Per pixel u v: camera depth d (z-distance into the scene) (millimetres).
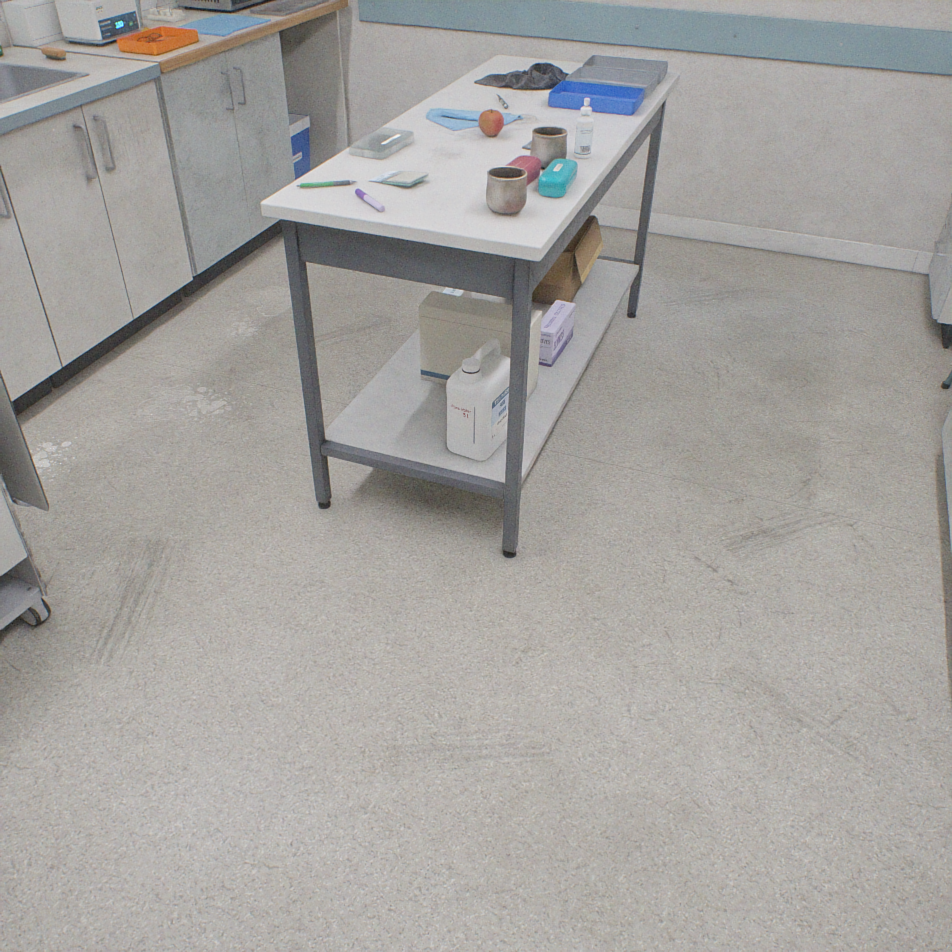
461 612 2216
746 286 3743
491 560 2369
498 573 2330
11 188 2586
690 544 2431
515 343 1982
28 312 2749
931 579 2333
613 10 3709
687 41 3676
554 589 2285
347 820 1760
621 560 2376
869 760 1887
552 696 2011
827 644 2147
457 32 4003
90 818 1756
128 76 2878
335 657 2094
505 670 2069
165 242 3280
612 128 2461
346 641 2134
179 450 2749
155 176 3149
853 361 3247
